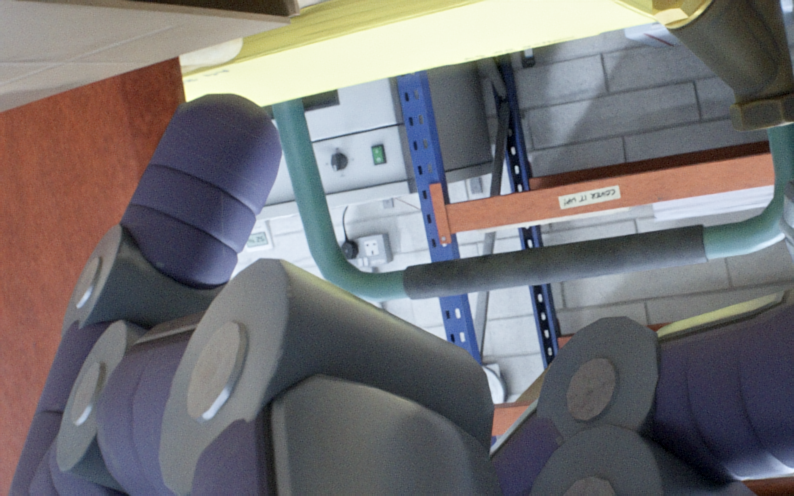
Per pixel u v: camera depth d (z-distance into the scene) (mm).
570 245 689
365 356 69
